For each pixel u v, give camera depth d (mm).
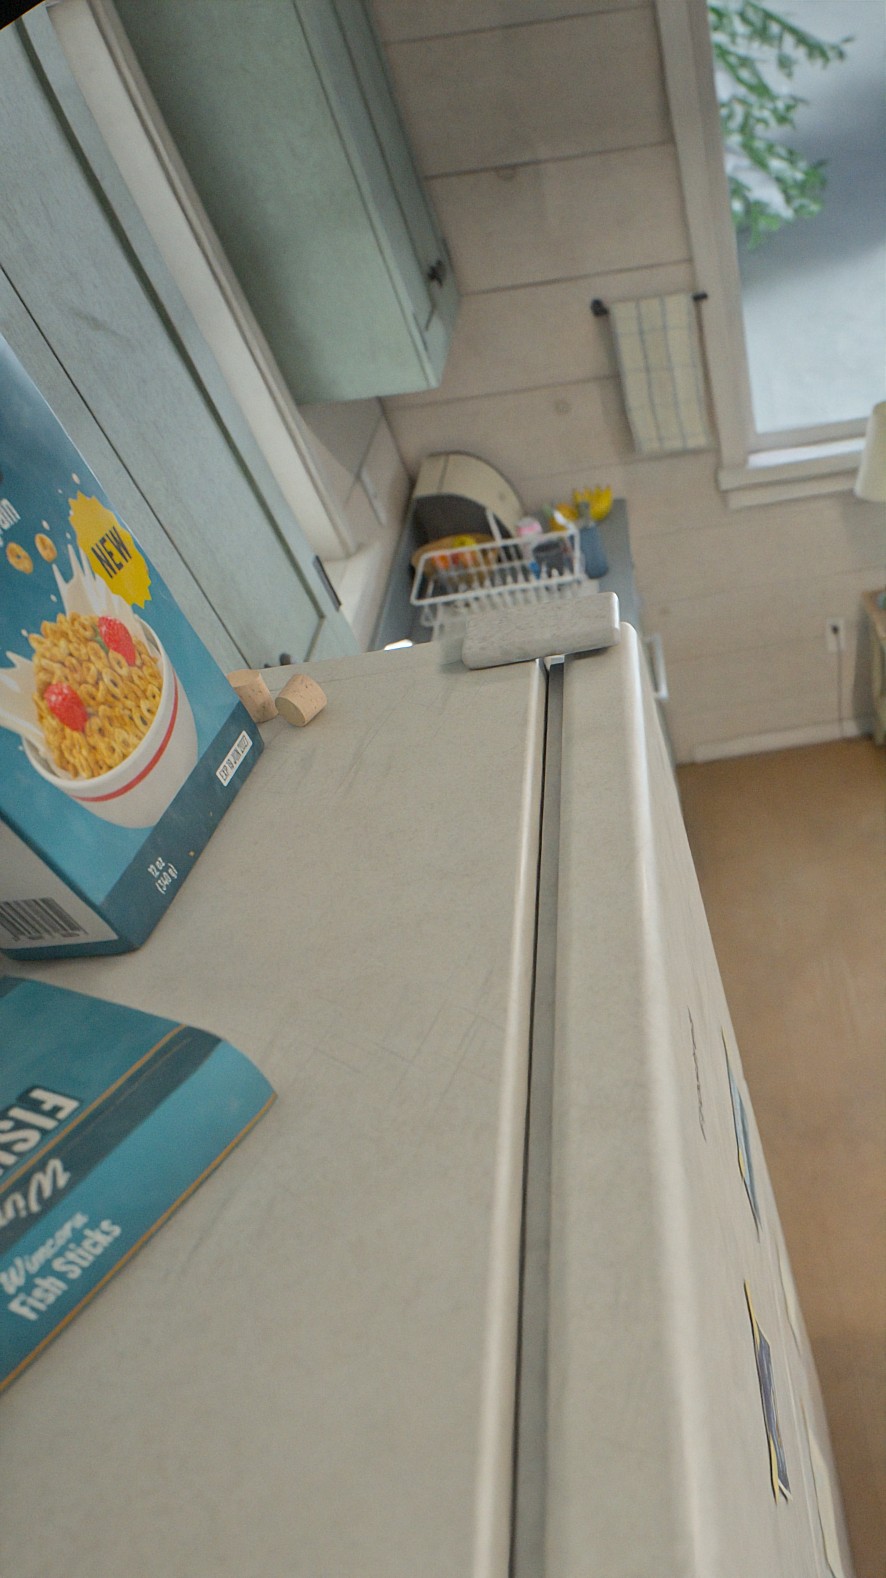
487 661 548
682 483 2802
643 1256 300
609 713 516
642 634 3037
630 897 413
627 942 395
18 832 361
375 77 1971
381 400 2539
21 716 364
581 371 2555
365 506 2261
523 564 2547
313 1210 319
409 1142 333
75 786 386
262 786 494
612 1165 324
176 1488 263
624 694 528
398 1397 274
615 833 444
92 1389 284
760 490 2835
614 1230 307
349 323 1856
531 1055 382
